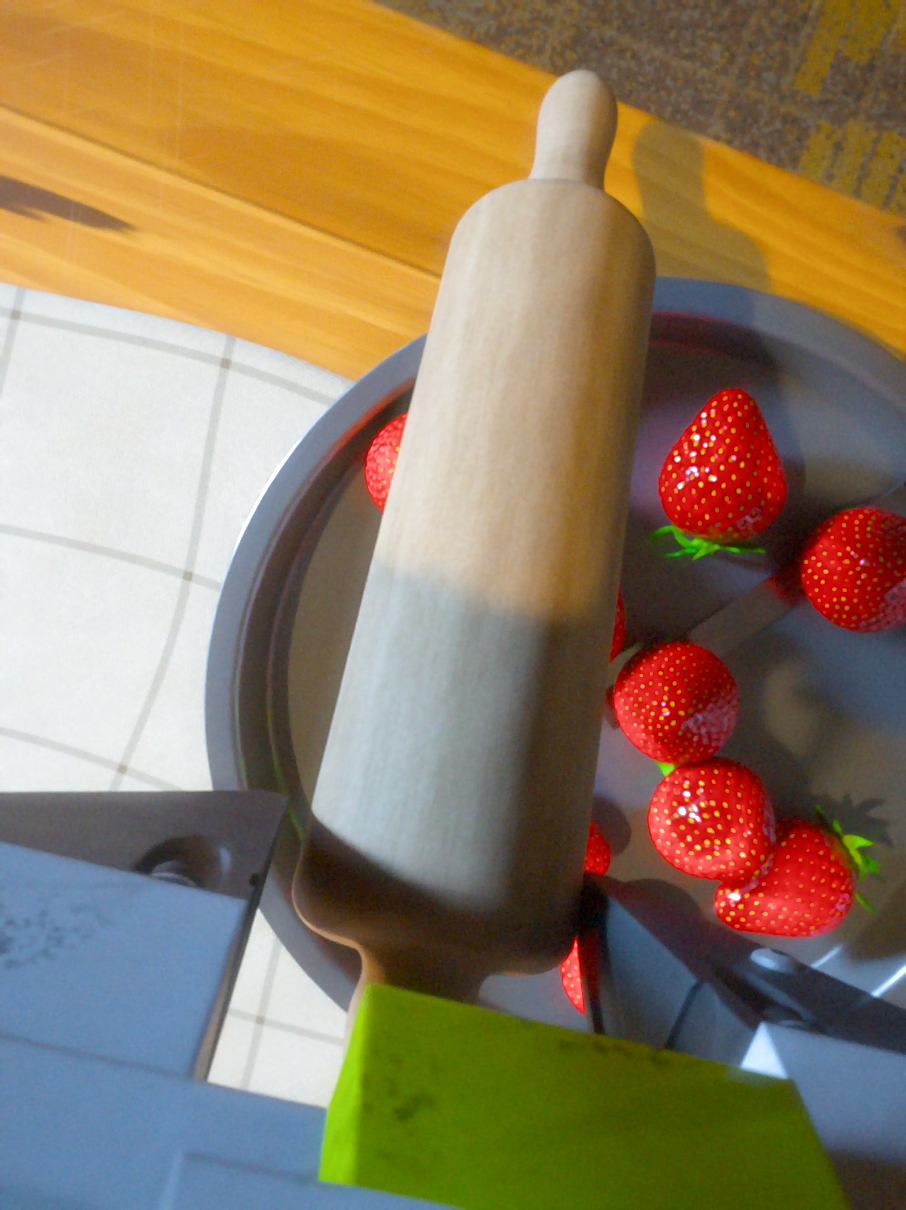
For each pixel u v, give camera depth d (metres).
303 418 0.290
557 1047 0.059
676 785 0.270
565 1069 0.058
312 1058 0.320
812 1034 0.086
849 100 0.967
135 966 0.071
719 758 0.275
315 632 0.296
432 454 0.160
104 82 0.277
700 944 0.119
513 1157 0.051
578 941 0.144
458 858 0.127
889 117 0.969
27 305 0.286
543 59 0.965
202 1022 0.068
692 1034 0.101
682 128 0.278
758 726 0.299
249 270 0.285
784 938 0.310
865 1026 0.100
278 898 0.283
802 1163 0.056
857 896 0.286
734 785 0.265
